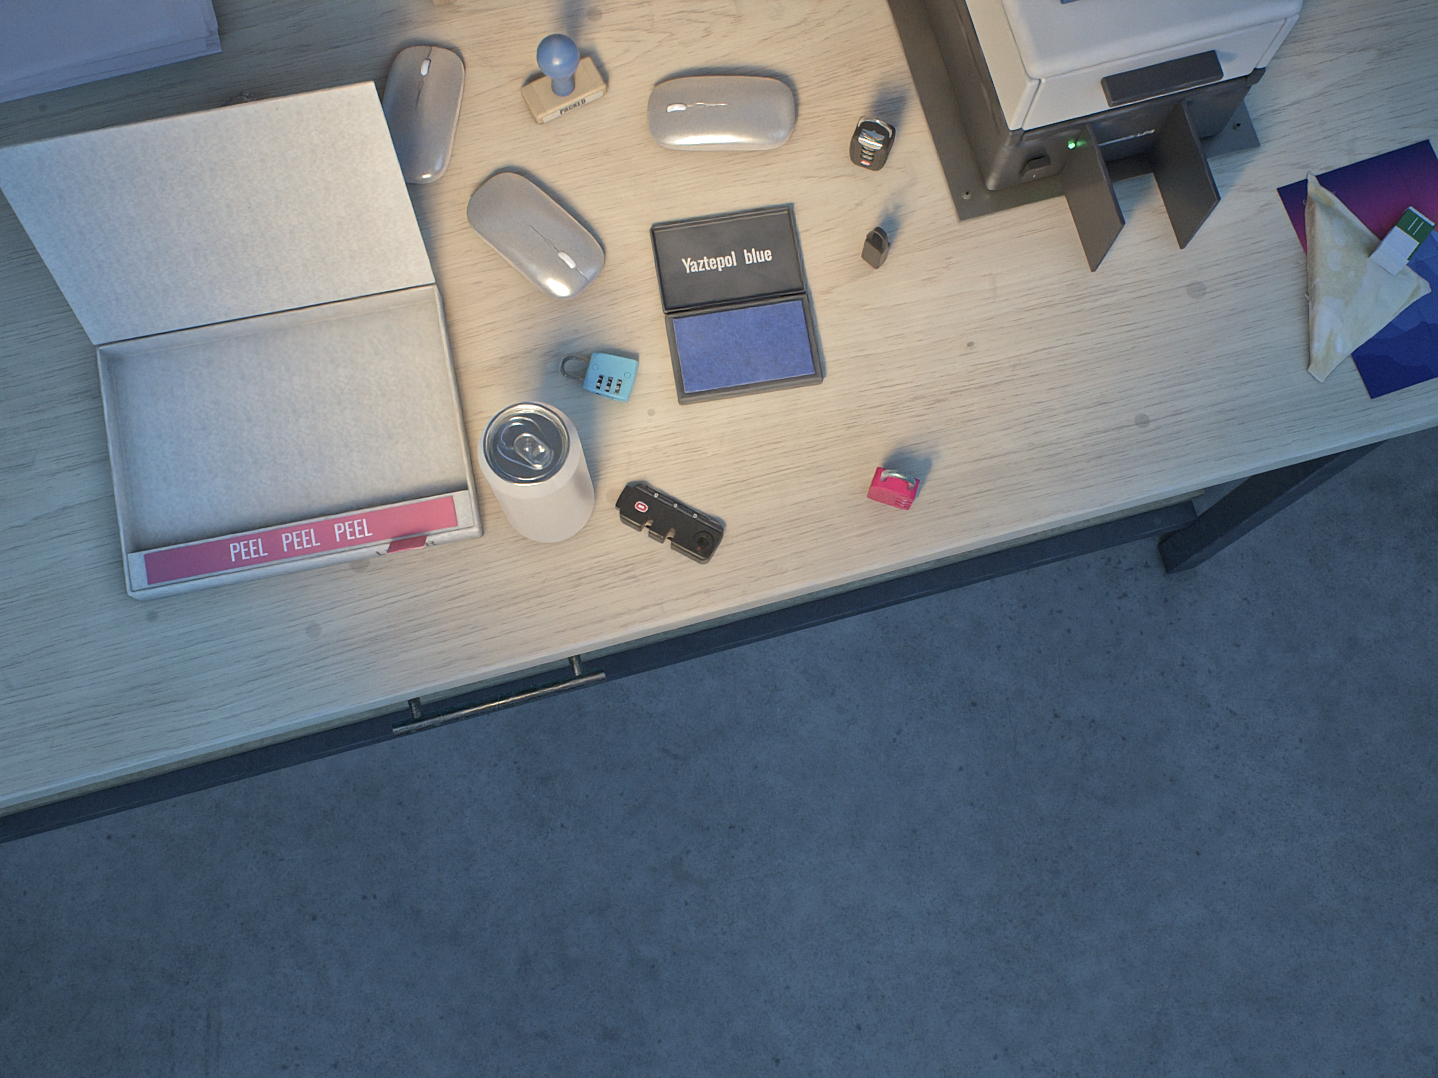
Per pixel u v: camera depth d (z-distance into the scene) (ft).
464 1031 6.486
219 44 4.129
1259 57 3.688
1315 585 6.876
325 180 3.591
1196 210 3.858
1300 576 6.883
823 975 6.538
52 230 3.566
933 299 4.006
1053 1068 6.471
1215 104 3.869
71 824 6.170
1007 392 3.958
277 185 3.578
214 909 6.577
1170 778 6.707
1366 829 6.669
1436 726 6.757
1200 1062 6.479
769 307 3.949
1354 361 3.977
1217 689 6.783
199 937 6.554
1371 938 6.581
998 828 6.661
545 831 6.648
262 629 3.829
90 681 3.802
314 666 3.812
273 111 3.414
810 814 6.668
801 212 4.051
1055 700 6.770
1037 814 6.674
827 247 4.032
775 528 3.886
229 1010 6.497
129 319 3.825
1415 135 4.103
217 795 6.670
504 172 4.068
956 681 6.784
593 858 6.627
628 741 6.725
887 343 3.982
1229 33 3.532
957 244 4.036
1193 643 6.822
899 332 3.988
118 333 3.855
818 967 6.545
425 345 3.964
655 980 6.531
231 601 3.842
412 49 4.086
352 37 4.140
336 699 3.797
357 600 3.845
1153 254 4.033
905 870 6.625
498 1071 6.456
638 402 3.948
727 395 3.918
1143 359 3.978
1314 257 3.988
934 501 3.902
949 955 6.557
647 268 4.018
